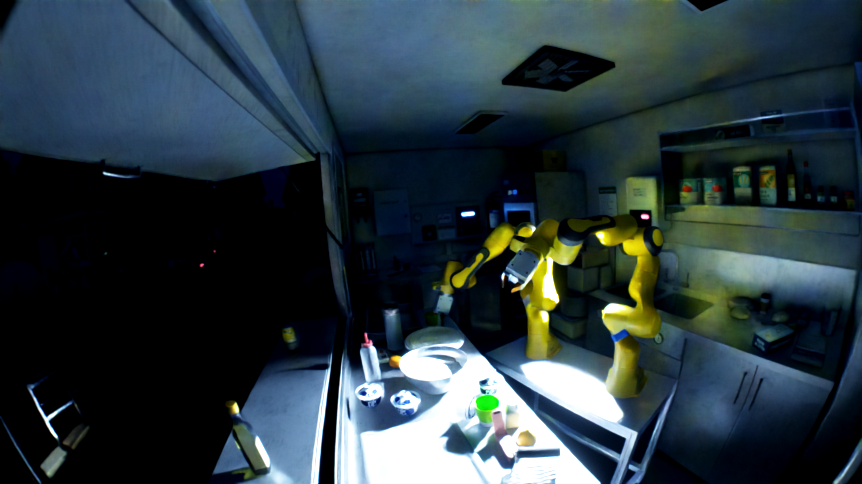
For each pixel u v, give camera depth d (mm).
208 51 328
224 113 578
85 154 369
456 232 3328
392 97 1528
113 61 203
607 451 1232
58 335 1070
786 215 880
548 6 734
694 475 872
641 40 866
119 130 388
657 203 1655
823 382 328
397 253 3254
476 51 1062
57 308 1167
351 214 3098
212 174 1146
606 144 2276
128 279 4195
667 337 1239
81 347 1388
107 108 290
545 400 2027
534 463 616
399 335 1346
